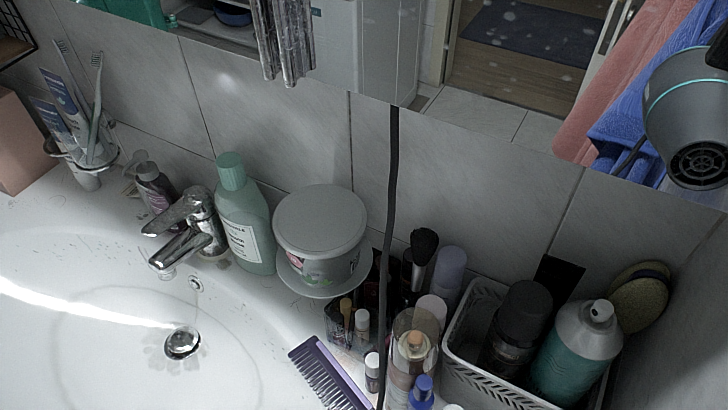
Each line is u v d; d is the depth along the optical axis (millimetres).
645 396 427
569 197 479
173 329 874
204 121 716
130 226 868
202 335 864
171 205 725
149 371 816
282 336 728
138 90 748
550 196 489
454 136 499
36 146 925
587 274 535
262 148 686
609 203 460
